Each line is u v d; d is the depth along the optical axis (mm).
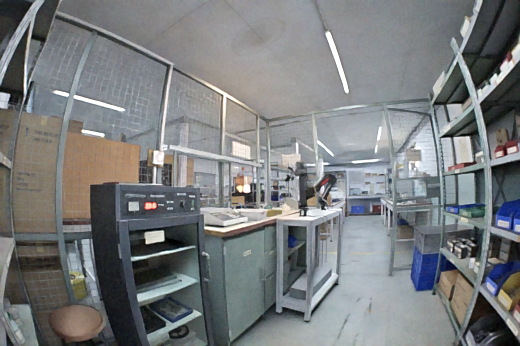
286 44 1500
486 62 655
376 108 2716
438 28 920
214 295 1125
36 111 1890
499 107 639
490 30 399
